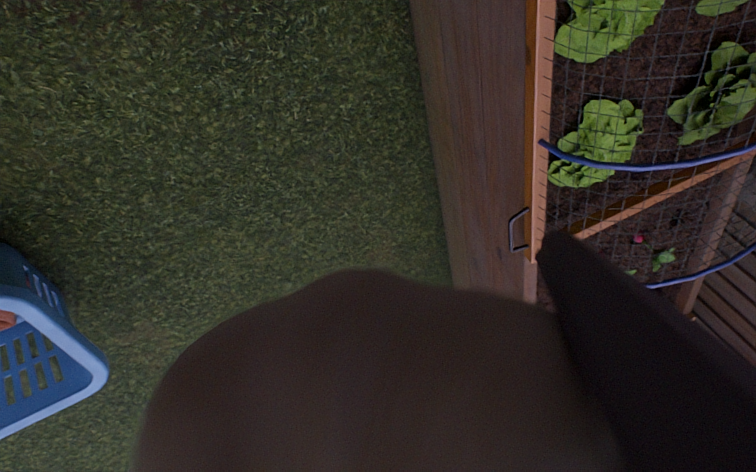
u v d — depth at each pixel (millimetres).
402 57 1361
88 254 1374
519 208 1196
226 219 1469
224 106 1260
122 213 1336
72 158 1202
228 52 1184
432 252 1914
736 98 1177
